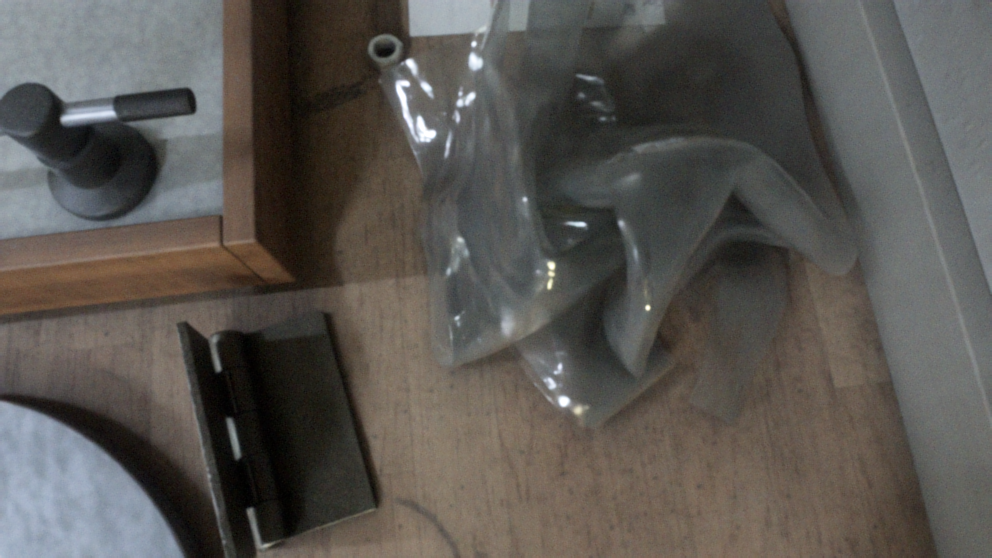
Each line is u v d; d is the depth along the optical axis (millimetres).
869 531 309
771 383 328
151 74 292
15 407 303
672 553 307
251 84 286
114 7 302
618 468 317
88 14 300
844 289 342
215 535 307
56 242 266
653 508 312
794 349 333
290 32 382
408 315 337
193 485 313
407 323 335
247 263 290
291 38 380
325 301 338
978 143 278
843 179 351
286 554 305
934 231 287
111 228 268
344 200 353
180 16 300
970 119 280
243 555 262
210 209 275
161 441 319
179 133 284
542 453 319
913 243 301
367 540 307
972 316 276
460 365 330
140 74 292
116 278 288
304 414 319
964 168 287
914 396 312
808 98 372
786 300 340
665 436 321
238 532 265
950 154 295
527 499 313
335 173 358
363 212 352
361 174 357
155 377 327
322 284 341
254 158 277
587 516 311
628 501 313
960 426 282
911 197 299
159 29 298
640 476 316
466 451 319
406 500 312
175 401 324
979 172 279
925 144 298
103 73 292
